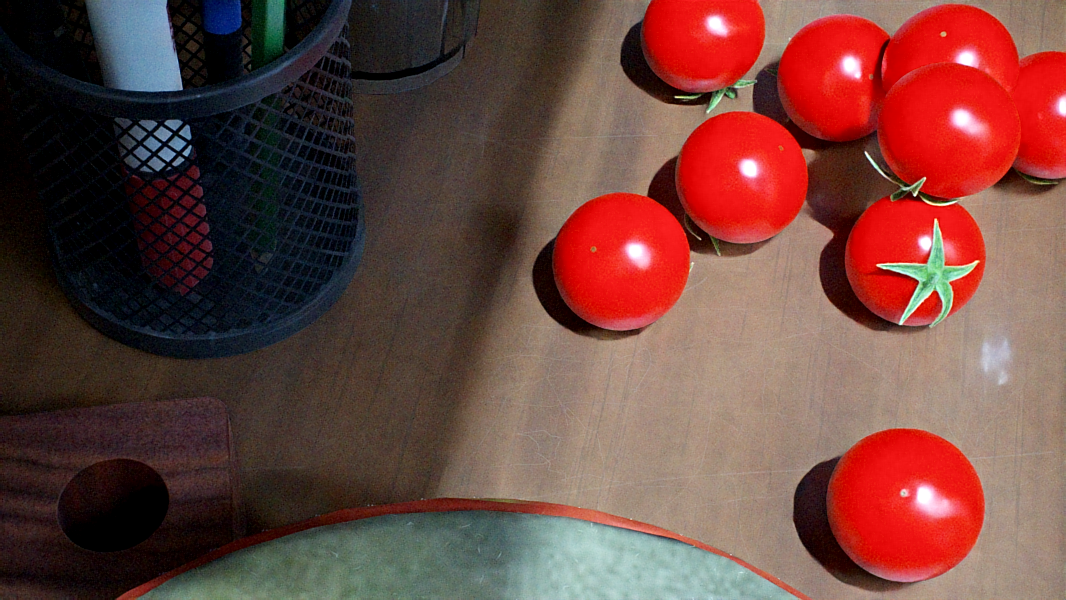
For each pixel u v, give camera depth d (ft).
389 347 1.455
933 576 1.295
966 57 1.470
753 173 1.449
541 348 1.464
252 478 1.371
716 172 1.454
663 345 1.474
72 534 1.204
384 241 1.523
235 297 1.380
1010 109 1.396
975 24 1.483
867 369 1.473
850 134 1.578
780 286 1.520
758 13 1.589
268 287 1.472
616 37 1.693
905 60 1.493
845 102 1.549
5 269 1.478
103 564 1.135
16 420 1.196
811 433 1.430
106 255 1.344
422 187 1.563
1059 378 1.480
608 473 1.394
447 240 1.528
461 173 1.575
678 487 1.391
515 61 1.665
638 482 1.391
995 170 1.398
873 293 1.449
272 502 1.359
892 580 1.308
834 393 1.456
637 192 1.575
